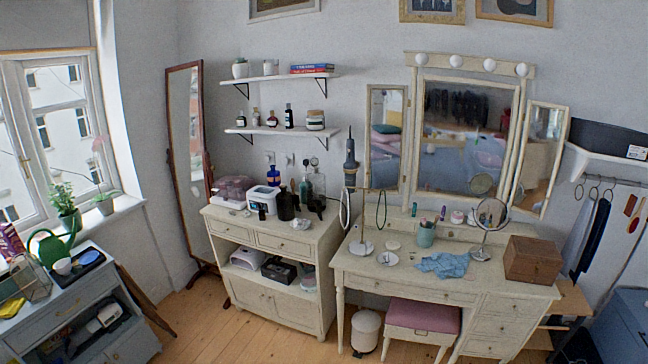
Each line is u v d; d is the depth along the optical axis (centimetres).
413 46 106.4
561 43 80.0
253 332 149.5
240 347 137.2
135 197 149.1
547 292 78.1
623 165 84.1
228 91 149.7
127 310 111.0
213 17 134.0
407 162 119.9
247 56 136.6
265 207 125.6
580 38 75.4
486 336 95.0
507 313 87.0
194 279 185.3
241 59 128.3
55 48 87.4
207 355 128.1
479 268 97.6
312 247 113.4
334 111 131.7
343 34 115.0
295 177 154.8
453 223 117.2
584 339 110.8
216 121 161.5
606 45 71.1
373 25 108.7
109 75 118.1
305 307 133.4
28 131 87.1
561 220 106.5
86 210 127.0
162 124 153.8
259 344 140.9
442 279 93.7
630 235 91.2
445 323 105.8
